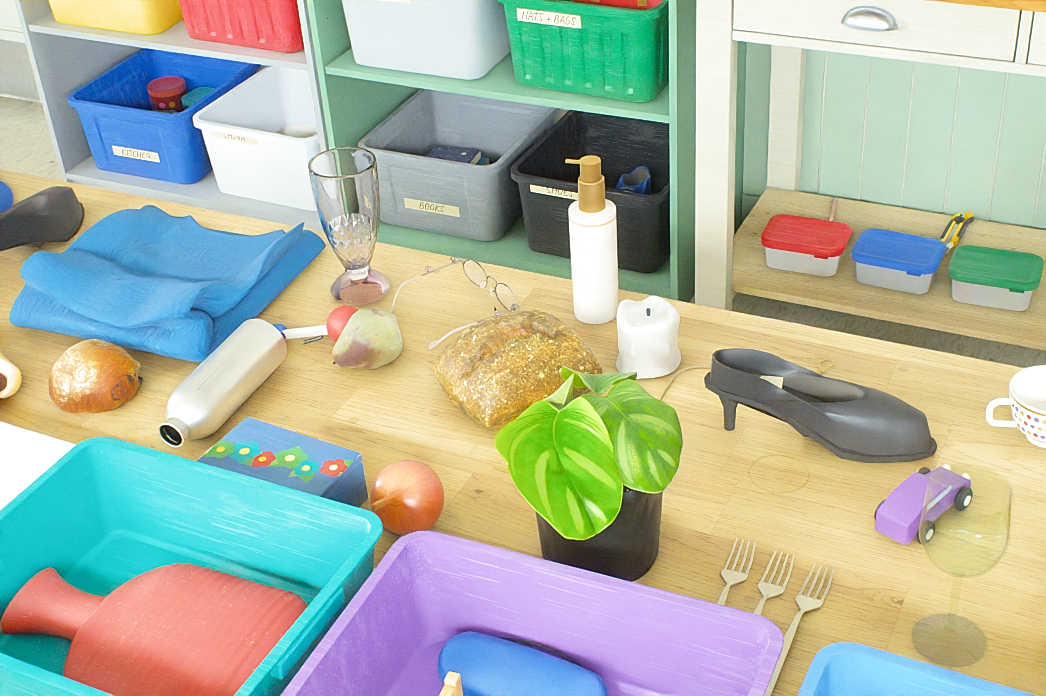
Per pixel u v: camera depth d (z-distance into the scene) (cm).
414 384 168.5
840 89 334.5
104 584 142.9
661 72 312.2
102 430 164.9
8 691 124.8
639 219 325.7
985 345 316.1
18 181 218.6
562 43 312.2
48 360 177.6
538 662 125.2
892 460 151.0
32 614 135.0
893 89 328.9
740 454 154.1
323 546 136.7
